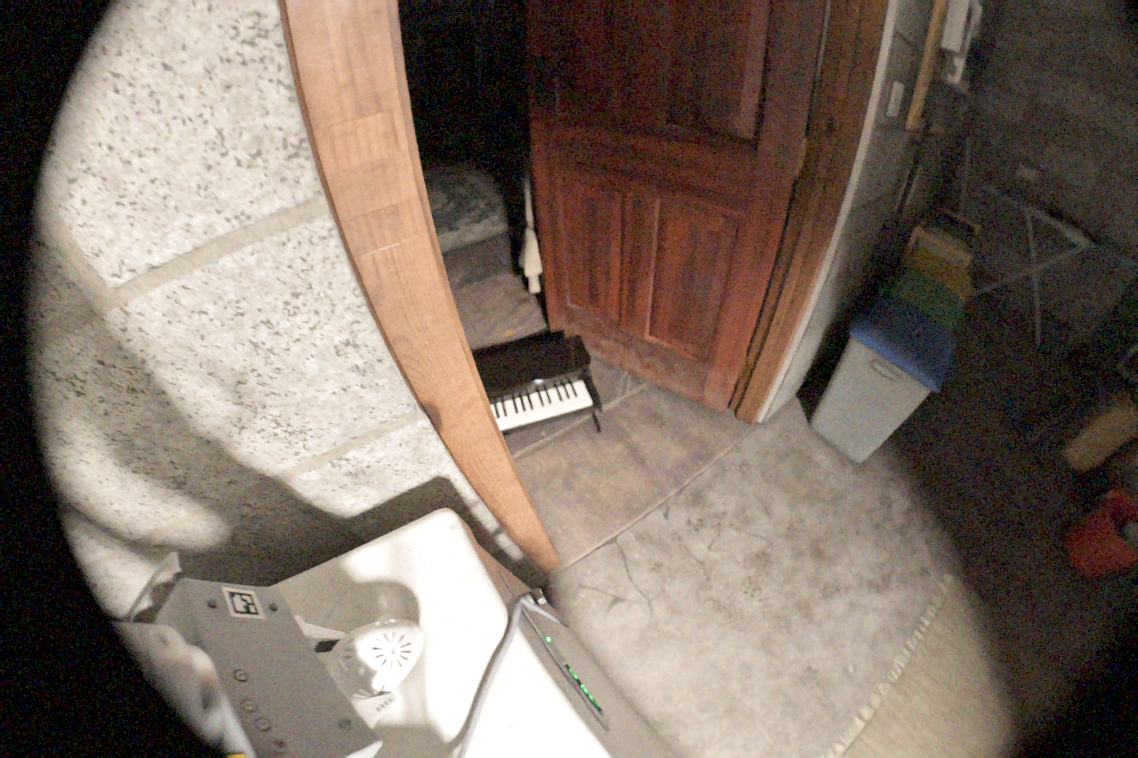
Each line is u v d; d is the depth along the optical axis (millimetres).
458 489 426
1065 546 737
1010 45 1392
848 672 643
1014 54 1400
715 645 758
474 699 173
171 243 124
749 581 904
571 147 1091
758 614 820
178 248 128
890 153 817
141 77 75
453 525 292
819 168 777
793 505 1098
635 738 306
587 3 792
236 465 207
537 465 1218
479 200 3049
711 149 881
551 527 1042
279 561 276
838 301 1157
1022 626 588
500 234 2526
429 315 314
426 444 353
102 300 99
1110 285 1350
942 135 1256
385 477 336
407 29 4499
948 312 1115
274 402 217
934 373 872
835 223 841
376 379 278
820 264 912
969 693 492
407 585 237
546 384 1226
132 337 120
